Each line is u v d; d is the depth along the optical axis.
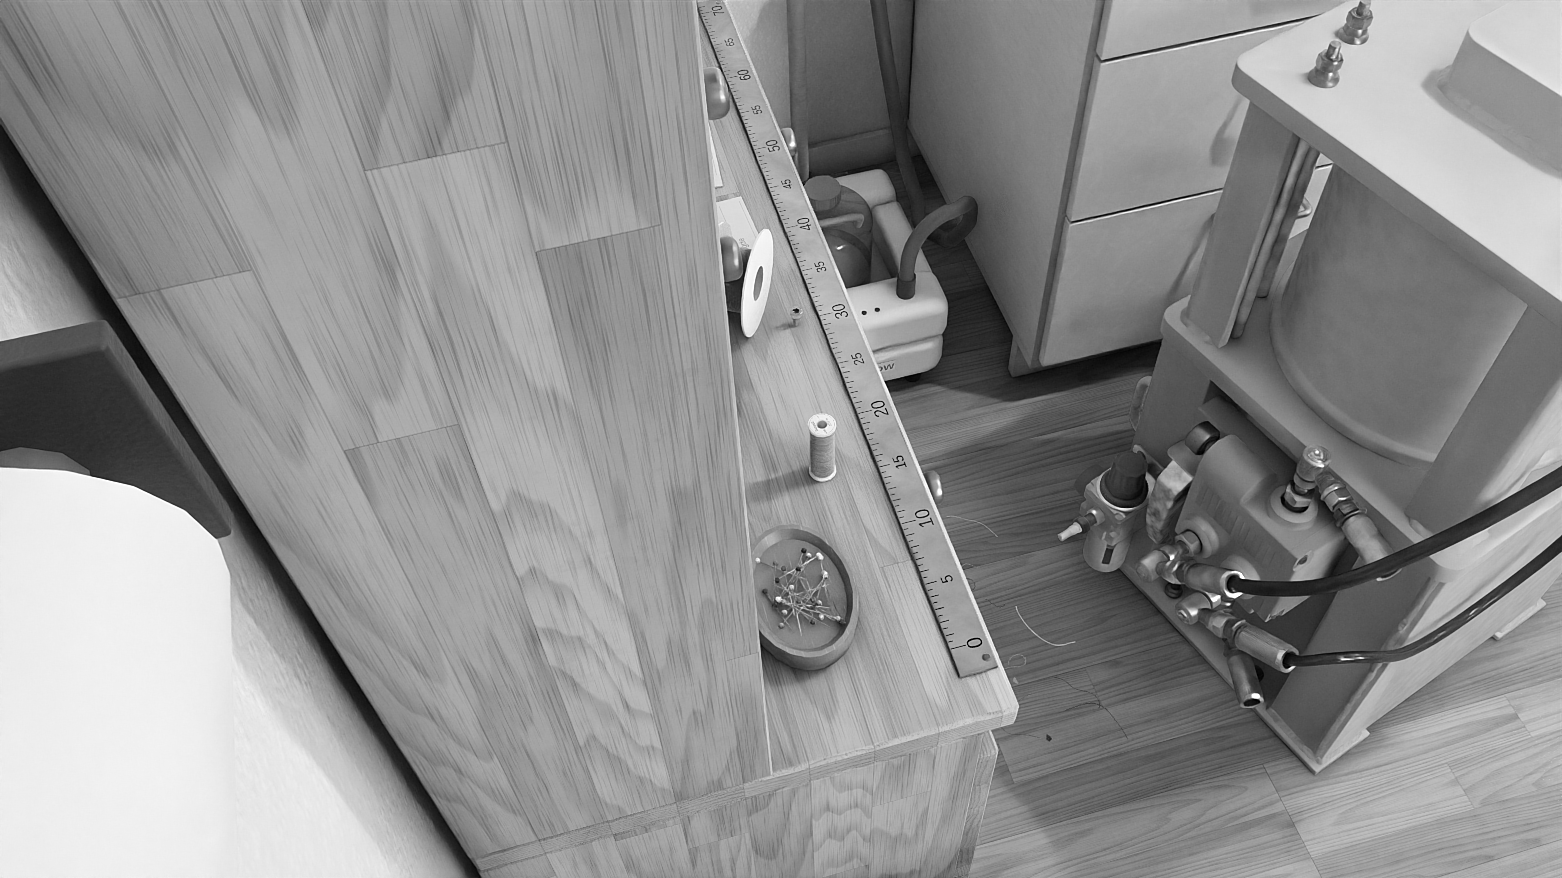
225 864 0.169
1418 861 1.657
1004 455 2.044
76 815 0.152
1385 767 1.730
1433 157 1.182
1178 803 1.710
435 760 0.687
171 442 0.208
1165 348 1.597
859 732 0.835
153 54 0.346
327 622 0.566
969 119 2.042
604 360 0.484
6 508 0.172
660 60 0.390
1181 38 1.573
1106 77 1.589
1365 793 1.710
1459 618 1.484
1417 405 1.359
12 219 0.376
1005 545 1.948
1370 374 1.373
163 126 0.363
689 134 0.414
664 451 0.536
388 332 0.445
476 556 0.558
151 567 0.180
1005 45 1.823
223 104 0.363
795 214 1.107
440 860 0.772
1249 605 1.575
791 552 0.896
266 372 0.444
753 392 1.000
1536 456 1.253
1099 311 1.944
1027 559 1.933
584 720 0.697
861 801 0.893
